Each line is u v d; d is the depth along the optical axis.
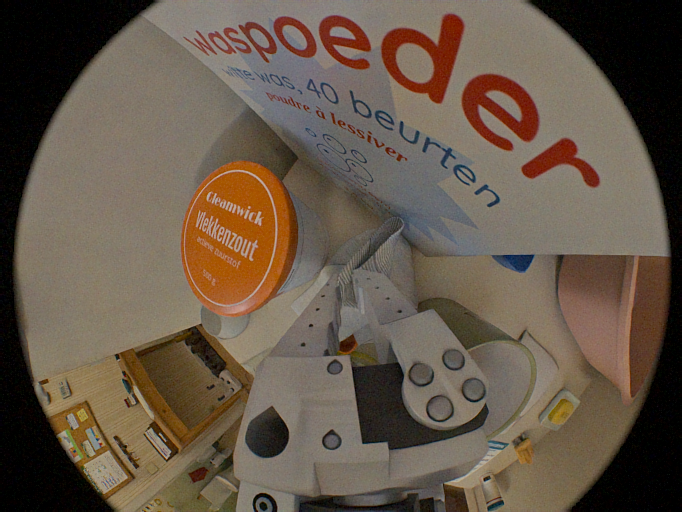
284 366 0.051
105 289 0.091
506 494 0.112
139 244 0.116
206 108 0.094
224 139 0.134
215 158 0.141
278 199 0.102
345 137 0.074
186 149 0.108
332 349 0.075
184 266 0.124
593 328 0.084
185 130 0.094
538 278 0.164
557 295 0.156
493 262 0.179
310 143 0.117
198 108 0.089
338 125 0.066
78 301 0.060
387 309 0.074
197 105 0.086
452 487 1.033
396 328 0.053
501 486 0.140
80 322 0.064
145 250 0.126
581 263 0.107
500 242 0.053
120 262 0.101
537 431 0.158
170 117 0.074
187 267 0.123
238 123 0.132
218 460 1.434
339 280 0.097
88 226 0.056
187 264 0.123
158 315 0.181
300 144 0.137
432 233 0.111
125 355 0.686
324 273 0.182
